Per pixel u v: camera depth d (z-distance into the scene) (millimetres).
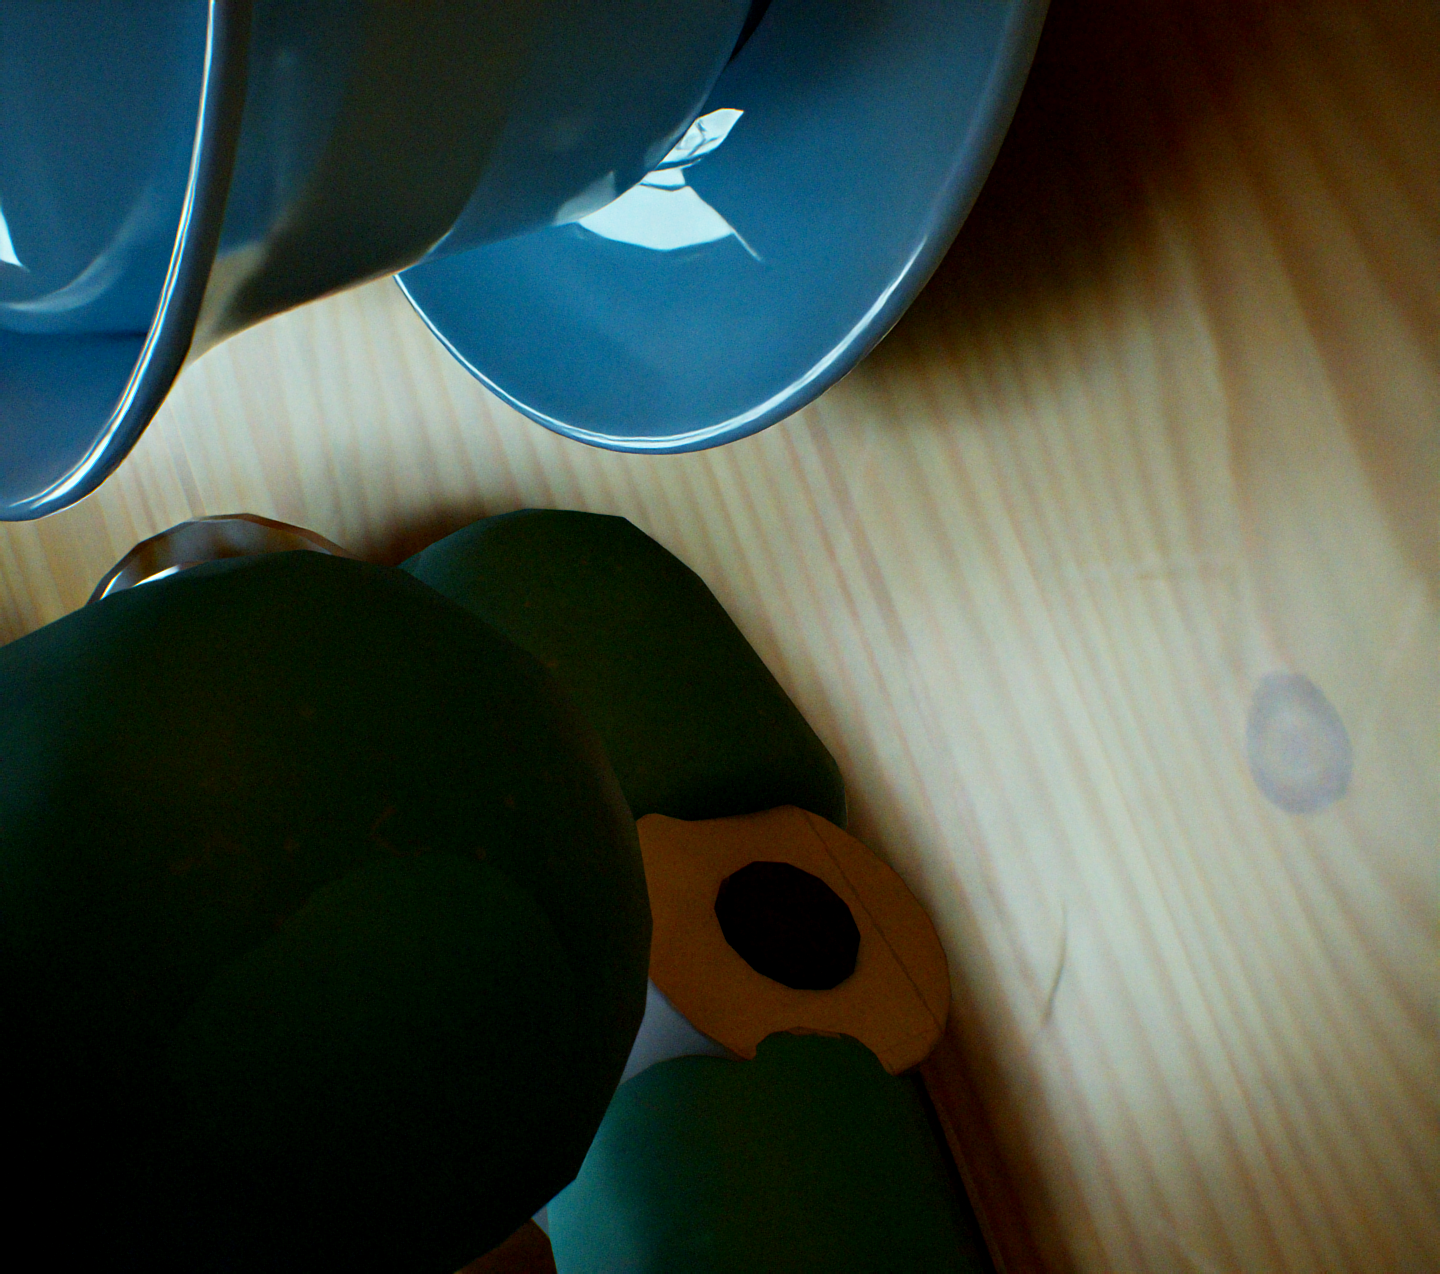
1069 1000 177
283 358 266
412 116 134
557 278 195
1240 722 157
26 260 137
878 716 189
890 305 155
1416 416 141
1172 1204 172
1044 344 166
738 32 154
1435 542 142
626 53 146
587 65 144
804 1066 71
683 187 181
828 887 78
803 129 168
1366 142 140
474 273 203
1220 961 163
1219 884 162
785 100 169
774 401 167
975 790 181
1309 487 149
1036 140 163
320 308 256
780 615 198
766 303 172
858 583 188
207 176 114
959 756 182
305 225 134
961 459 175
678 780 79
